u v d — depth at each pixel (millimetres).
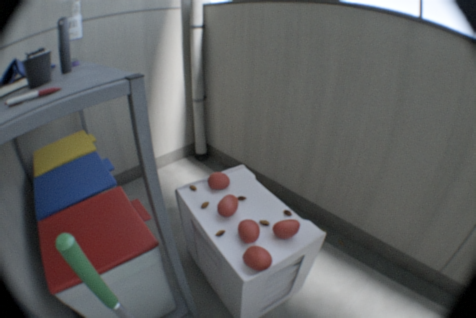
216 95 1554
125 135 1412
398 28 633
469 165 571
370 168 949
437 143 673
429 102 652
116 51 1148
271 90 1214
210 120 1701
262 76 1221
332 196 1159
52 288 358
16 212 580
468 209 598
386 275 909
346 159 1031
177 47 1419
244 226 674
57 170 768
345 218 1136
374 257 1021
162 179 1597
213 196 867
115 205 634
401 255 916
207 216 779
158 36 1291
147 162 392
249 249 606
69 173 756
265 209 811
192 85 1541
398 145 814
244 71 1299
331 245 1121
